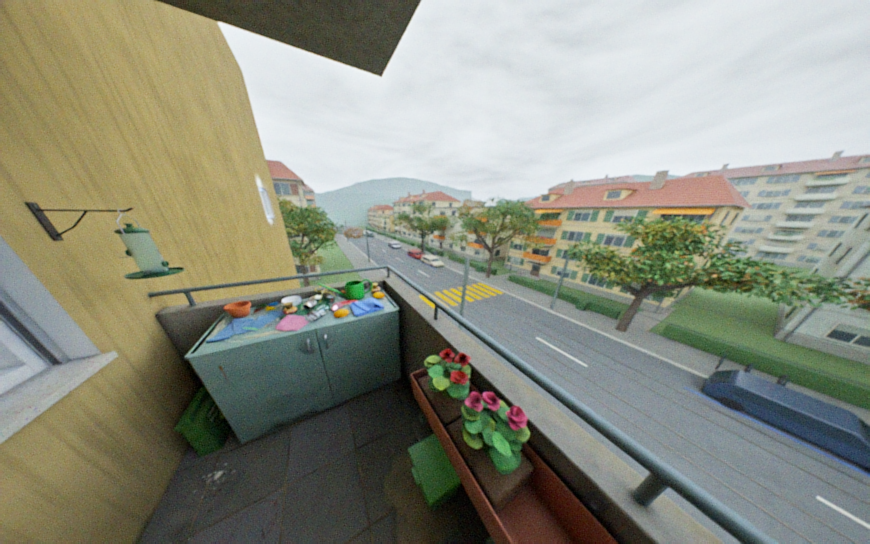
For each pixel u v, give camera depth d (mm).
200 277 1384
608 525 375
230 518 781
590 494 391
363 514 797
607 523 376
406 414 1193
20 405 532
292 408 1058
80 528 587
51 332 653
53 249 652
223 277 1693
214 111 2228
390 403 1260
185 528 755
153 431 853
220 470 923
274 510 804
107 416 705
